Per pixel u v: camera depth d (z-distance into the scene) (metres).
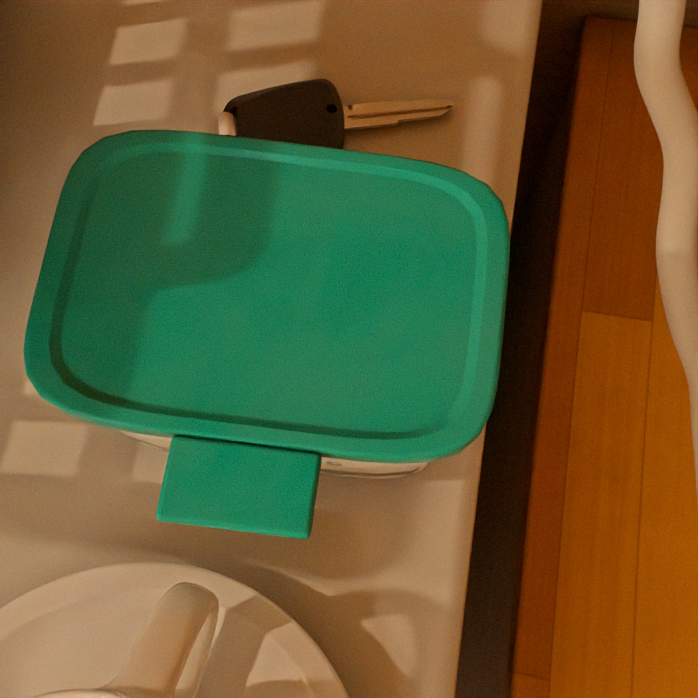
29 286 0.362
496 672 0.583
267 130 0.372
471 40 0.397
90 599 0.308
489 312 0.278
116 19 0.400
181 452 0.265
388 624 0.322
